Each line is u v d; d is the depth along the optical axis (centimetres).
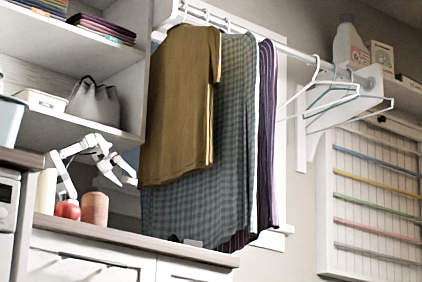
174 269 234.7
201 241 250.1
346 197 368.7
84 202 225.9
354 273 358.2
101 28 279.6
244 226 253.0
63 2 272.9
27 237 193.8
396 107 409.6
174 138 273.0
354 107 348.5
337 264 360.3
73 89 280.9
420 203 404.9
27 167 196.3
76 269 217.0
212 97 267.1
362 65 372.9
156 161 277.7
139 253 228.9
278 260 341.8
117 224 299.3
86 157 291.1
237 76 272.1
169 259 234.5
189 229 271.3
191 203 274.4
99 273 220.8
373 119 391.7
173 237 261.9
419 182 406.3
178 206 278.6
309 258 352.7
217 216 261.3
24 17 262.4
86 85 280.4
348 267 363.9
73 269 216.5
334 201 368.7
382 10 424.6
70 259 216.7
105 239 220.7
